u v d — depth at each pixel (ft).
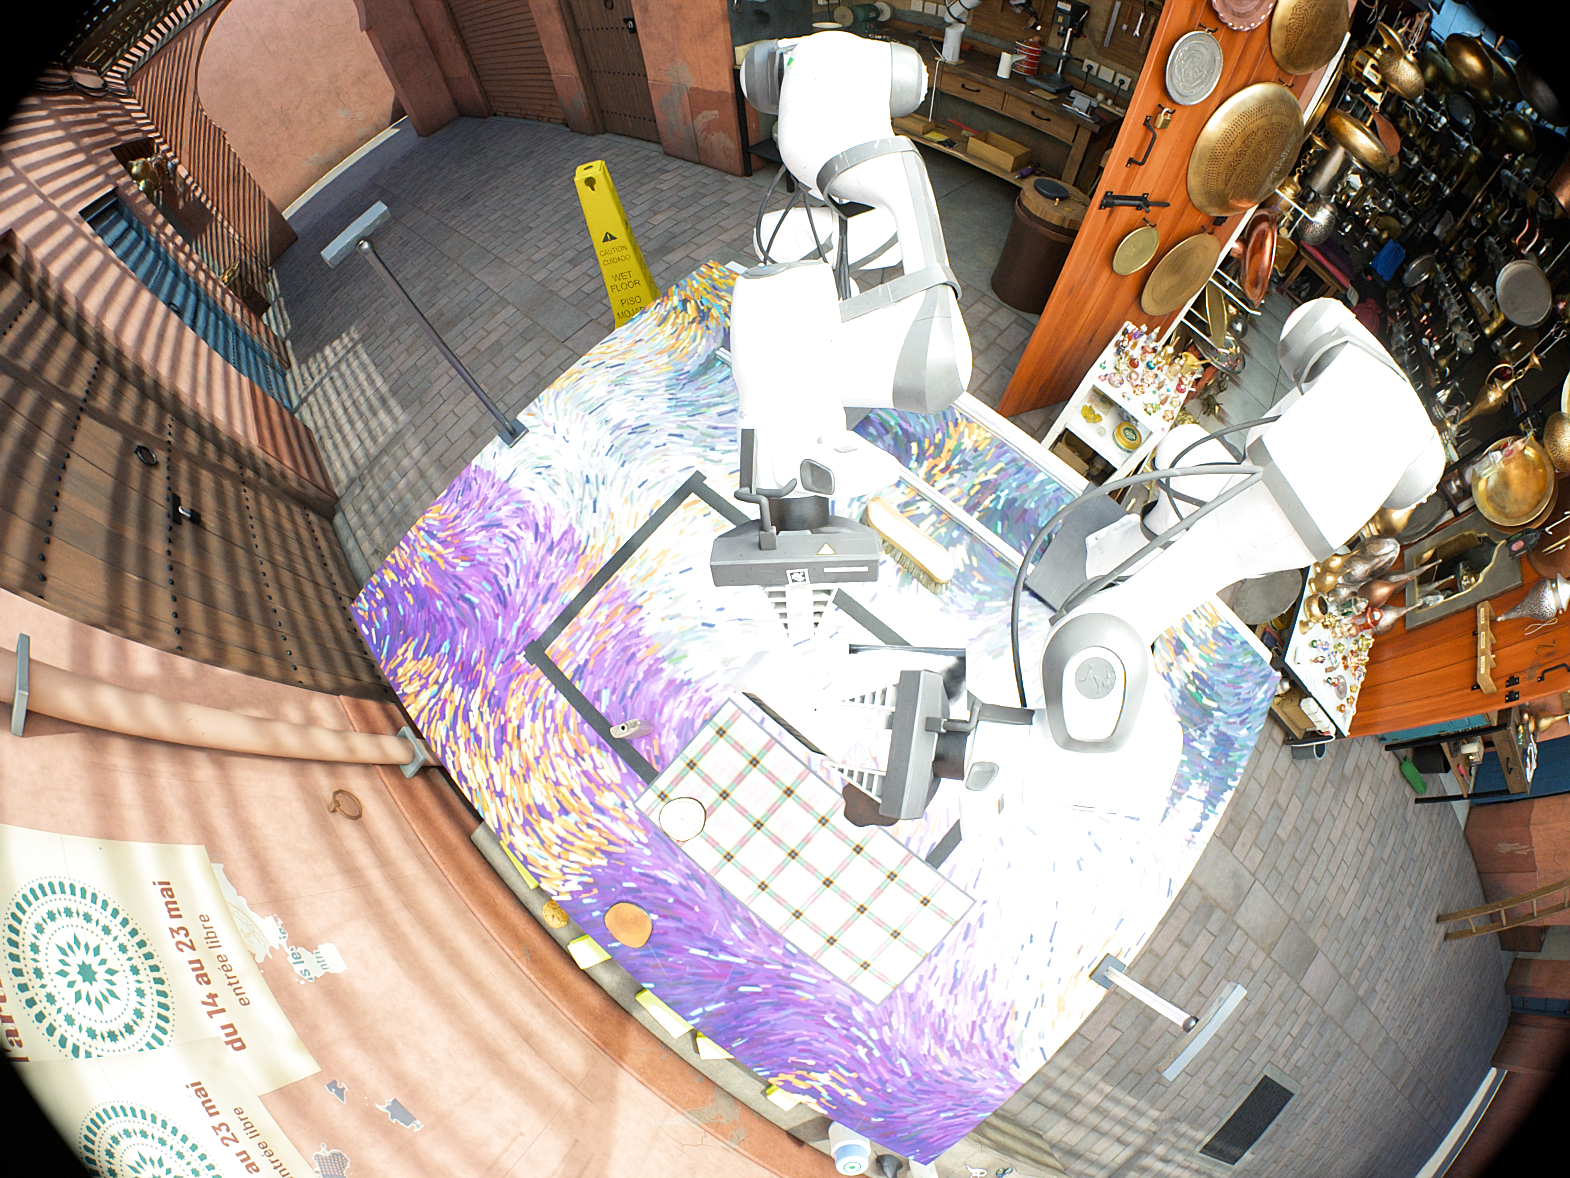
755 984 2.398
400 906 2.537
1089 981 2.256
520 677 2.983
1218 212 3.140
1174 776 1.051
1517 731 1.931
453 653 3.045
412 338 7.835
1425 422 0.666
